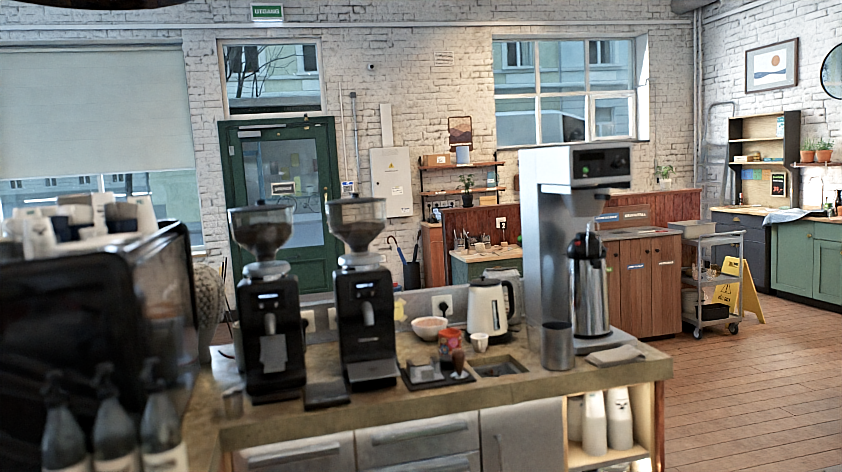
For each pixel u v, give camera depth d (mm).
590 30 7087
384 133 6588
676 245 4847
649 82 7347
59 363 1131
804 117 5999
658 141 7475
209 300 1998
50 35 5760
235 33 6152
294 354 1800
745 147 6767
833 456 3019
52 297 1106
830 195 5767
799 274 5720
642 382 1837
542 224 2098
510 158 7029
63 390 1138
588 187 2047
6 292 1084
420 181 6798
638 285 4805
